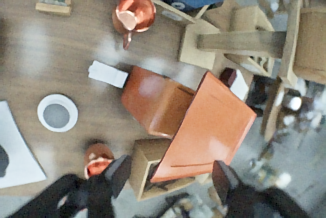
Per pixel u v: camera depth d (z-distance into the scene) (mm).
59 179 61
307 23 125
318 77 133
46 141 297
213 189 2983
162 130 204
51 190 50
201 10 296
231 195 63
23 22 190
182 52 397
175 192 2157
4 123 218
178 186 497
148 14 281
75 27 255
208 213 1747
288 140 5020
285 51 155
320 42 113
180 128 147
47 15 213
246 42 263
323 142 3498
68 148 336
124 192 1516
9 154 237
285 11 1551
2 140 221
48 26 223
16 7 170
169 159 158
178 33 388
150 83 232
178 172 180
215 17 436
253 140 3550
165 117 197
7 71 202
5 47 185
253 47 248
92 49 292
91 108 338
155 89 212
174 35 384
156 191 451
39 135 283
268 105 1183
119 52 327
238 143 263
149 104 214
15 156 248
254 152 4318
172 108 197
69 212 55
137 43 341
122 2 256
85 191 62
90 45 287
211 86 150
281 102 1271
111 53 318
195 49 417
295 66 154
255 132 3363
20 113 243
